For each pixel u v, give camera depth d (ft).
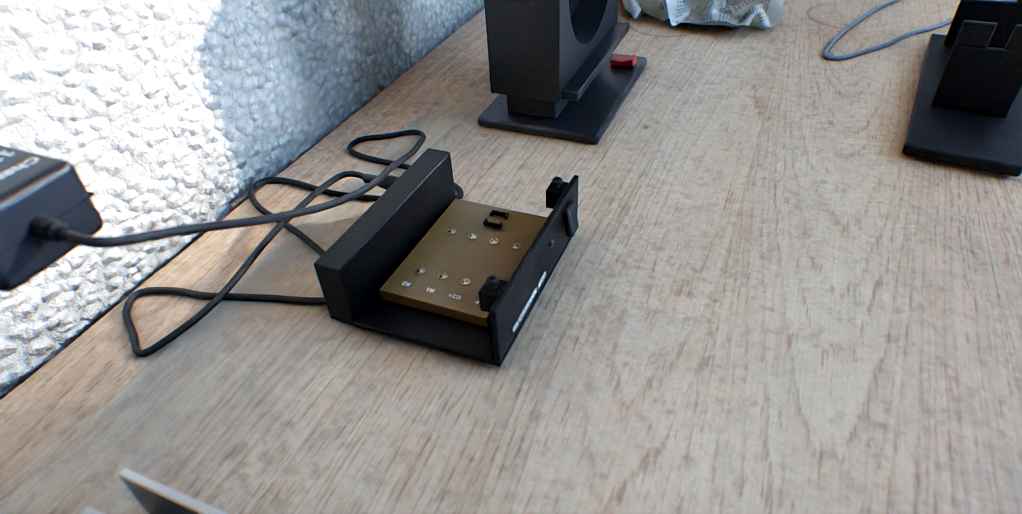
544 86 1.531
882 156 1.481
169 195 1.319
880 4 2.209
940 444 0.909
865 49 1.900
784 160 1.486
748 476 0.886
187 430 0.982
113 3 1.123
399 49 1.978
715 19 2.111
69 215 0.799
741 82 1.799
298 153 1.653
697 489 0.874
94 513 0.672
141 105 1.216
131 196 1.238
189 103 1.316
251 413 1.001
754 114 1.657
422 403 1.003
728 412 0.966
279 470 0.924
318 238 1.336
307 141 1.675
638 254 1.255
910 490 0.858
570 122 1.617
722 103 1.710
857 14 2.146
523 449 0.932
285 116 1.582
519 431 0.955
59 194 0.782
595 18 1.728
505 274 1.156
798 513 0.842
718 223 1.318
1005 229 1.263
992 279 1.158
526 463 0.914
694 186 1.424
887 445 0.912
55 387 1.060
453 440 0.949
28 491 0.913
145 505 0.739
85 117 1.121
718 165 1.483
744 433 0.938
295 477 0.915
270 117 1.536
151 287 1.222
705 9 2.131
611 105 1.676
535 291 1.123
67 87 1.081
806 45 1.970
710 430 0.944
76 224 0.810
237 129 1.450
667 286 1.181
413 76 1.928
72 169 0.791
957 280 1.160
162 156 1.284
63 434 0.987
